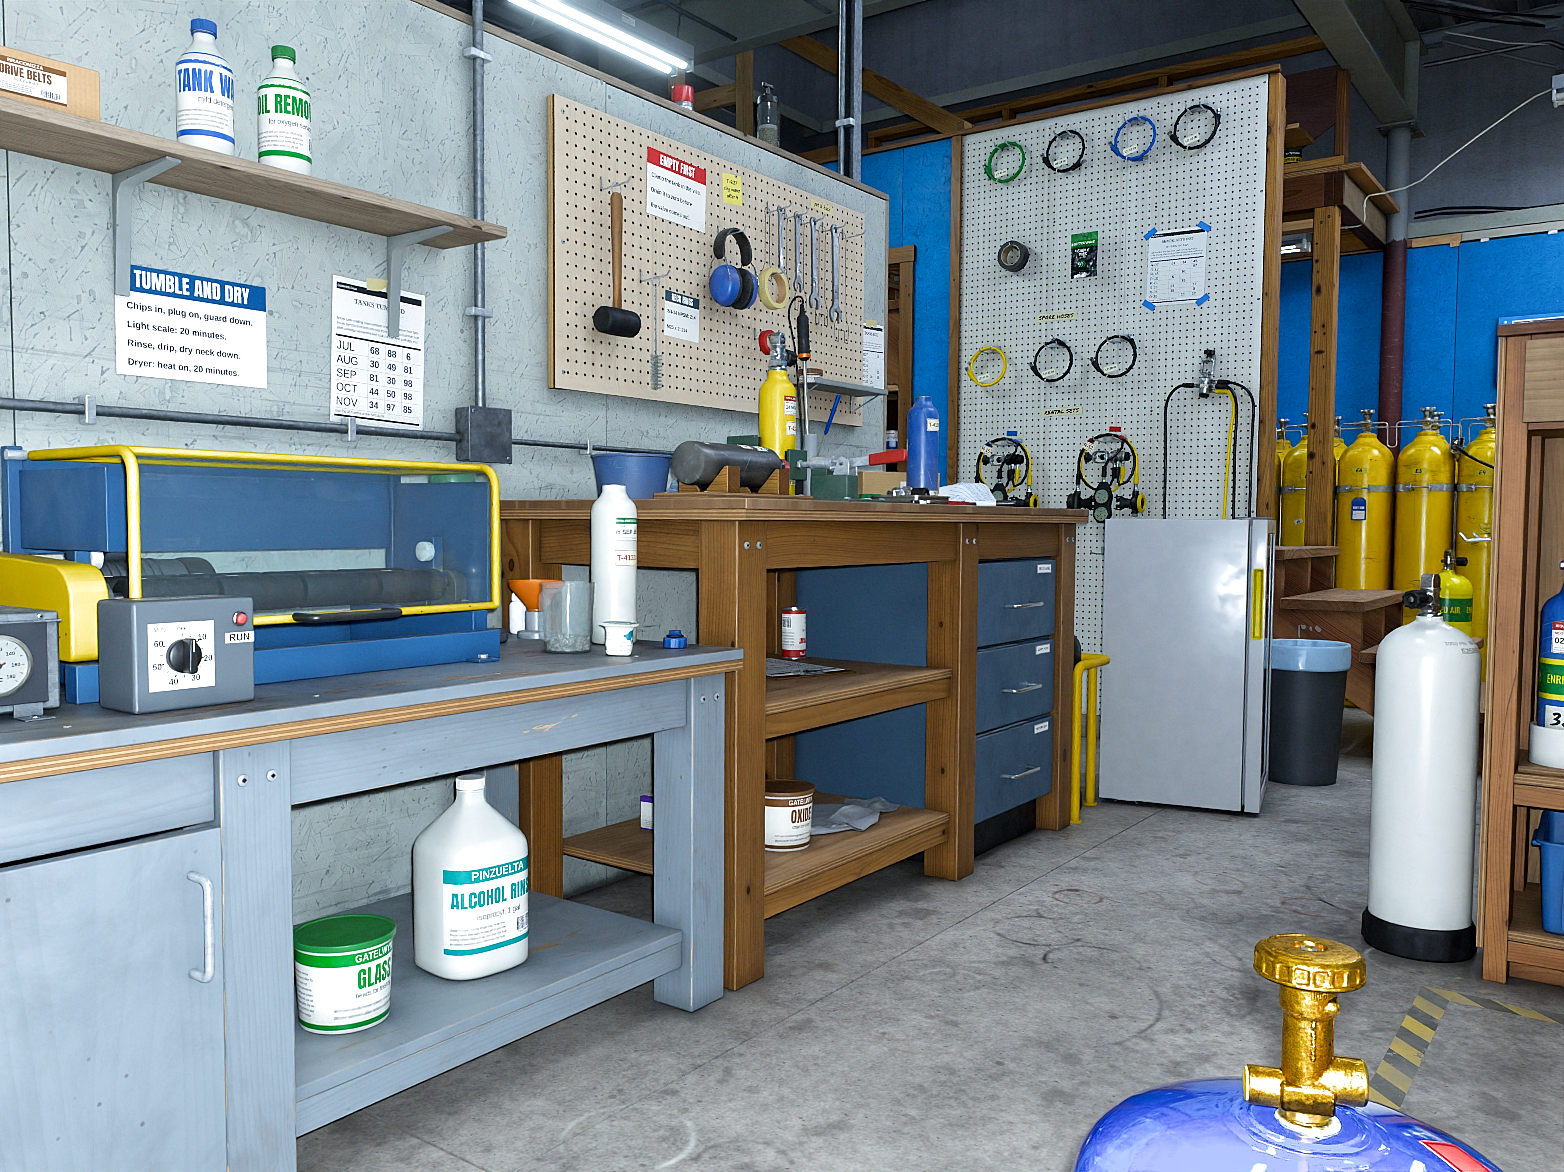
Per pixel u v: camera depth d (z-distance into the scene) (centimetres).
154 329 191.3
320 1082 151.9
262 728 138.7
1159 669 357.9
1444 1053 193.5
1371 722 520.4
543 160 255.5
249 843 140.9
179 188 192.9
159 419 190.6
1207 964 232.1
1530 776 219.6
